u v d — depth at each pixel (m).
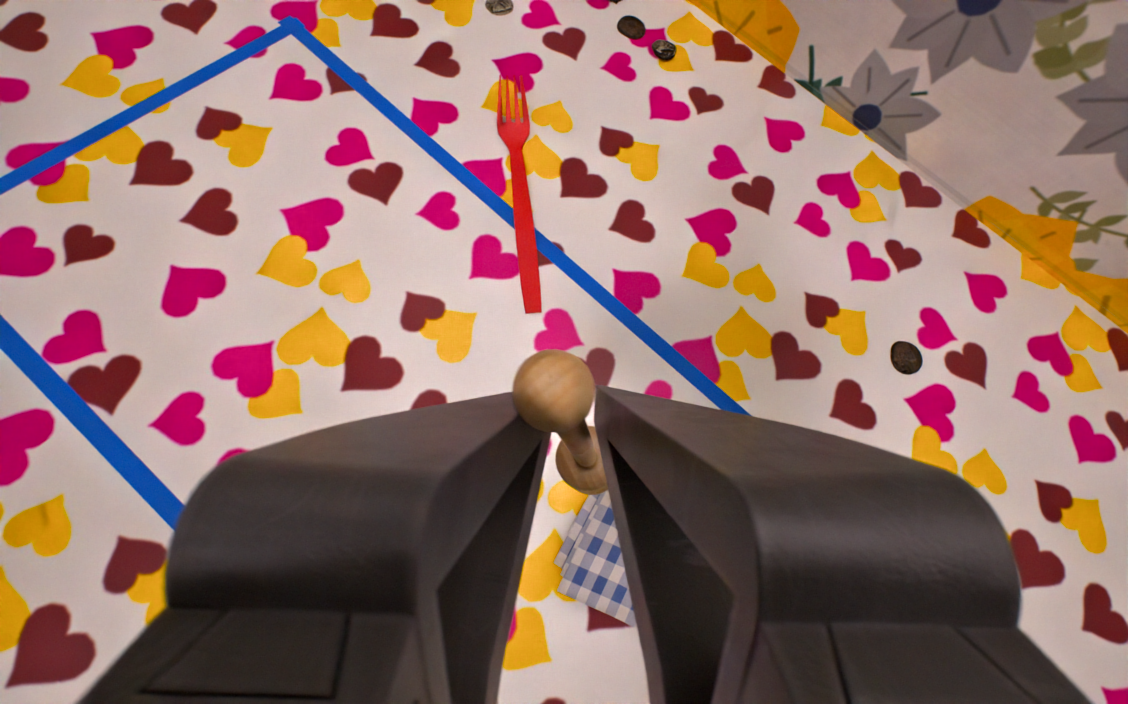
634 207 0.383
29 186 0.326
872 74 0.401
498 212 0.366
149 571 0.269
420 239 0.351
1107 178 0.346
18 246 0.313
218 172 0.347
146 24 0.376
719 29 0.455
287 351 0.315
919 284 0.396
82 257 0.317
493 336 0.336
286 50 0.386
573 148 0.393
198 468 0.288
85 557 0.268
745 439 0.051
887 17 0.367
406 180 0.364
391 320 0.330
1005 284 0.407
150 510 0.278
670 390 0.341
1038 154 0.364
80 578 0.264
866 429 0.351
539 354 0.065
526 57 0.415
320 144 0.364
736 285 0.374
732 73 0.440
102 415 0.290
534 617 0.287
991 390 0.374
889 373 0.367
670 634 0.063
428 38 0.408
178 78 0.366
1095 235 0.375
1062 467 0.362
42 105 0.345
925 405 0.363
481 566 0.071
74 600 0.261
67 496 0.275
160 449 0.289
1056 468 0.361
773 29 0.428
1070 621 0.328
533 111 0.399
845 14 0.384
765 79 0.443
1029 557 0.338
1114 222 0.362
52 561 0.265
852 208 0.411
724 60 0.444
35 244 0.315
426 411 0.066
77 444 0.284
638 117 0.411
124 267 0.318
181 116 0.356
